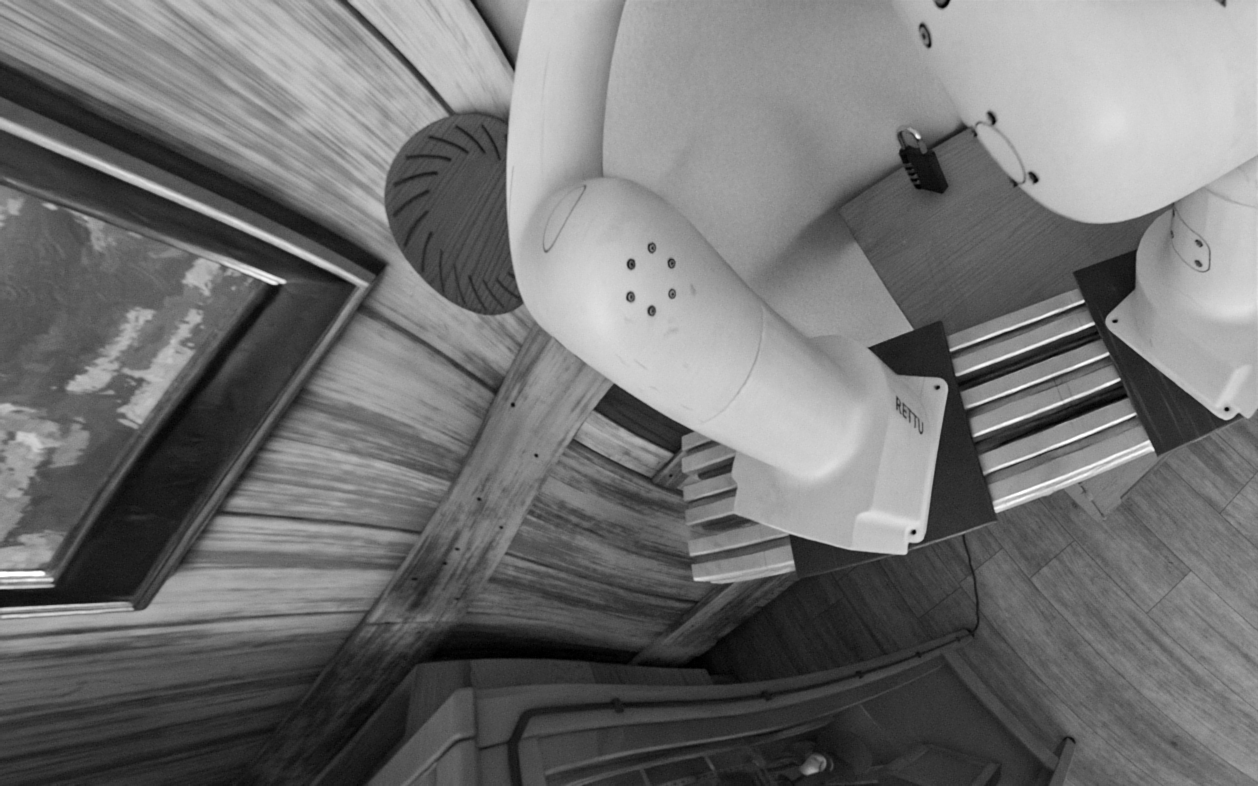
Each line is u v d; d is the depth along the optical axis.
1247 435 1.196
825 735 0.375
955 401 0.336
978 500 0.294
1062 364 0.359
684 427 0.467
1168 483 1.132
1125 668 0.869
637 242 0.099
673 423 0.447
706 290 0.136
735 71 0.336
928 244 0.483
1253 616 0.929
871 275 0.657
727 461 0.310
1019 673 0.857
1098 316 0.376
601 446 0.334
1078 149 0.110
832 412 0.224
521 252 0.075
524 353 0.177
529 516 0.183
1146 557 1.027
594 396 0.288
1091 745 0.748
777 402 0.181
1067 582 0.993
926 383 0.339
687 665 0.660
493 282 0.124
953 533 0.280
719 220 0.414
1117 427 0.337
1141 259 0.314
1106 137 0.108
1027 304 0.438
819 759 0.260
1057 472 0.312
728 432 0.162
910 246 0.482
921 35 0.114
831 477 0.229
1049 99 0.103
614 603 0.369
